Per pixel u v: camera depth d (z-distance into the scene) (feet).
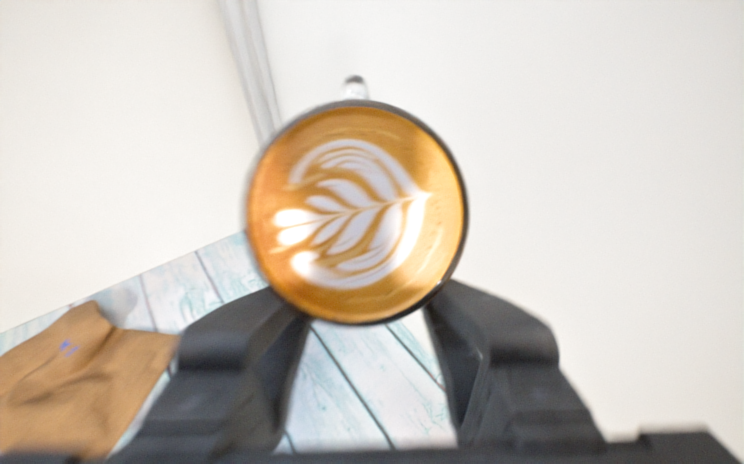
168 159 1.415
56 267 1.361
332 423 1.160
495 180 0.665
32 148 1.084
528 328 0.233
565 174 0.539
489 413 0.225
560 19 0.443
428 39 0.637
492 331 0.230
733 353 0.461
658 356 0.556
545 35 0.467
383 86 0.816
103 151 1.230
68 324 1.280
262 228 0.293
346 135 0.285
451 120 0.686
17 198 1.136
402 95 0.774
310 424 1.153
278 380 0.311
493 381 0.217
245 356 0.216
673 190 0.429
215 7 1.203
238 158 1.655
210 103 1.396
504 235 0.717
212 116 1.436
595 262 0.569
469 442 0.187
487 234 0.760
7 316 1.343
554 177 0.557
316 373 1.300
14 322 1.377
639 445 0.186
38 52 0.965
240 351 0.217
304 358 1.347
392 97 0.807
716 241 0.418
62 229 1.292
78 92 1.080
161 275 1.661
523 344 0.225
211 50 1.278
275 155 0.289
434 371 1.332
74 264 1.405
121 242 1.492
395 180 0.284
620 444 0.189
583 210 0.543
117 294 1.554
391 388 1.268
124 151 1.279
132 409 1.145
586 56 0.438
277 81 1.367
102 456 0.178
